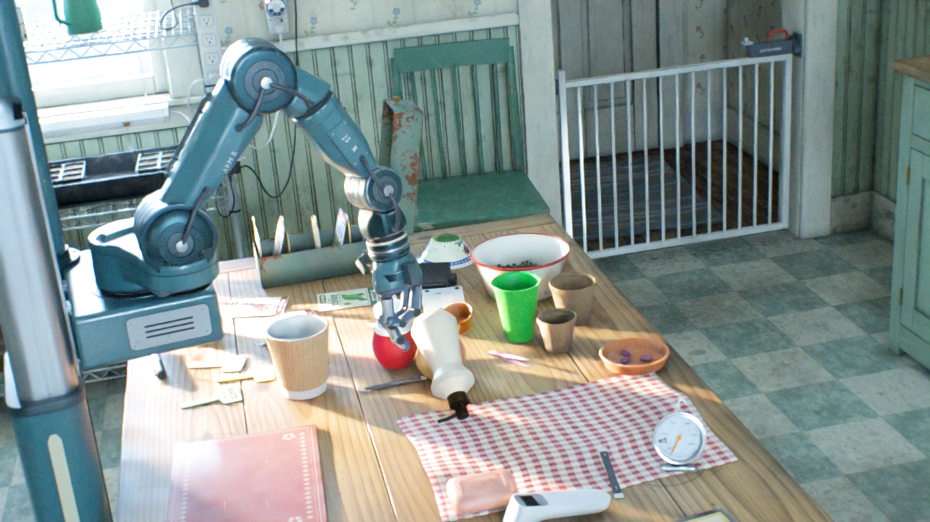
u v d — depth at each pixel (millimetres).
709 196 4396
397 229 1715
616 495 1628
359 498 1674
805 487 2970
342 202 4051
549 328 2022
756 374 3532
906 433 3167
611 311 2187
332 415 1903
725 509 1583
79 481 1729
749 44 4219
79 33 3350
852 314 3857
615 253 4383
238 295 2391
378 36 3875
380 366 2051
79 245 3903
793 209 4500
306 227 4053
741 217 4746
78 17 3334
